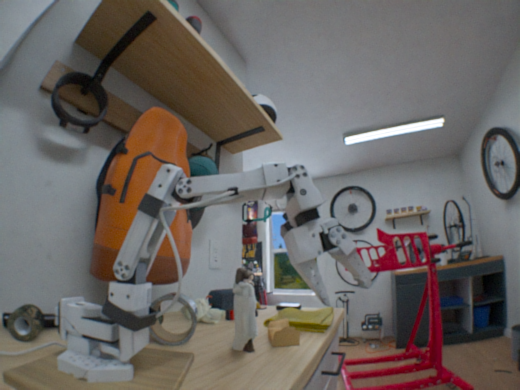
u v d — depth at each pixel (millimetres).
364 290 2676
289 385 208
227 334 420
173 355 259
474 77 1175
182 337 339
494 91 1226
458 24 823
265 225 3714
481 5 631
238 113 774
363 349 2051
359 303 2658
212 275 812
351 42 1181
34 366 129
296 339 346
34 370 123
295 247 234
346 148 2540
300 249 232
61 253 365
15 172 290
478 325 1501
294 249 235
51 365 146
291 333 348
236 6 987
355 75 1460
